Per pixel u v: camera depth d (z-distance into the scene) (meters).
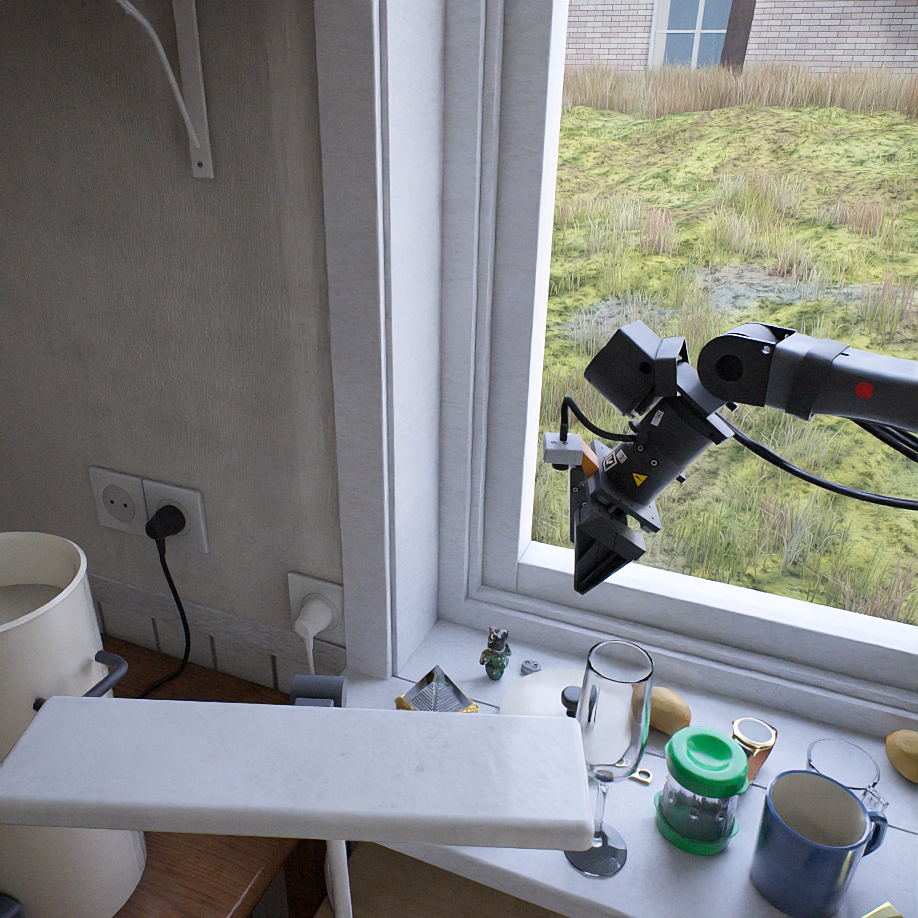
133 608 1.043
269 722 0.449
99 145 0.776
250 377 0.819
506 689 0.894
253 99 0.694
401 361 0.764
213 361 0.830
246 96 0.695
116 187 0.788
